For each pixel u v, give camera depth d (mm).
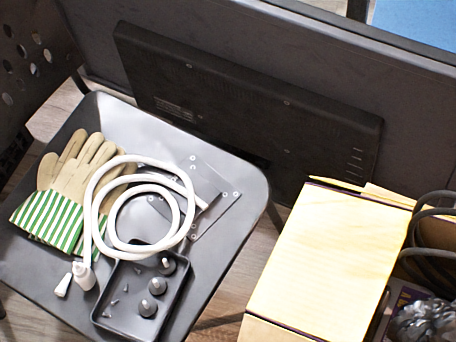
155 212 1332
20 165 1897
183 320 1255
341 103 1455
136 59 1600
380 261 890
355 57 1311
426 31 1687
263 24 1349
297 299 900
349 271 896
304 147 1599
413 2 1718
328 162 1610
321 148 1568
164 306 1263
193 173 1341
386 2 1723
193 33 1484
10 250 1326
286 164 1713
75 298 1284
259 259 1757
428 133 1416
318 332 873
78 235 1307
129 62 1627
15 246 1328
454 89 1267
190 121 1746
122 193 1348
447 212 838
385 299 943
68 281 1287
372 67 1314
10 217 1350
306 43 1340
